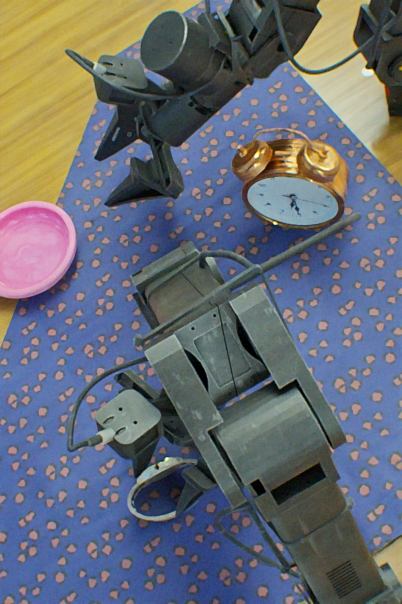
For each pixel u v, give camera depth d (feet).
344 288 3.730
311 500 2.341
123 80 3.455
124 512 3.546
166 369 2.202
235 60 3.399
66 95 4.478
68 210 4.192
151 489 3.560
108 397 3.762
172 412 3.185
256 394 2.247
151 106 3.572
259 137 4.126
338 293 3.726
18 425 3.800
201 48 3.356
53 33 4.668
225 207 4.013
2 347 3.971
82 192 4.217
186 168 4.144
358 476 3.403
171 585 3.389
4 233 4.166
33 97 4.518
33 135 4.418
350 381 3.562
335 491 2.361
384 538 3.289
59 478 3.663
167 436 3.262
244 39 3.434
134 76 3.488
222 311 2.244
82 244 4.099
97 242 4.085
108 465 3.640
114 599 3.414
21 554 3.566
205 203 4.045
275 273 3.827
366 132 4.031
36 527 3.599
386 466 3.395
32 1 4.797
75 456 3.687
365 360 3.583
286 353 2.198
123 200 3.773
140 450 3.073
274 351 2.199
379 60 3.655
